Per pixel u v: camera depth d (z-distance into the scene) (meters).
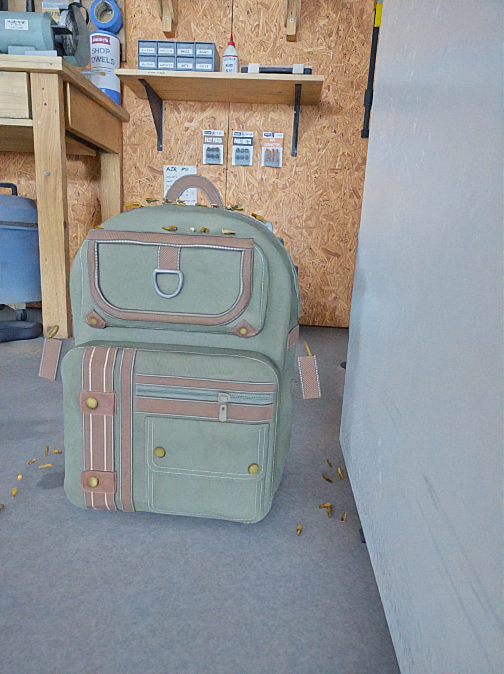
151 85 1.826
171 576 0.515
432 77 0.319
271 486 0.591
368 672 0.413
